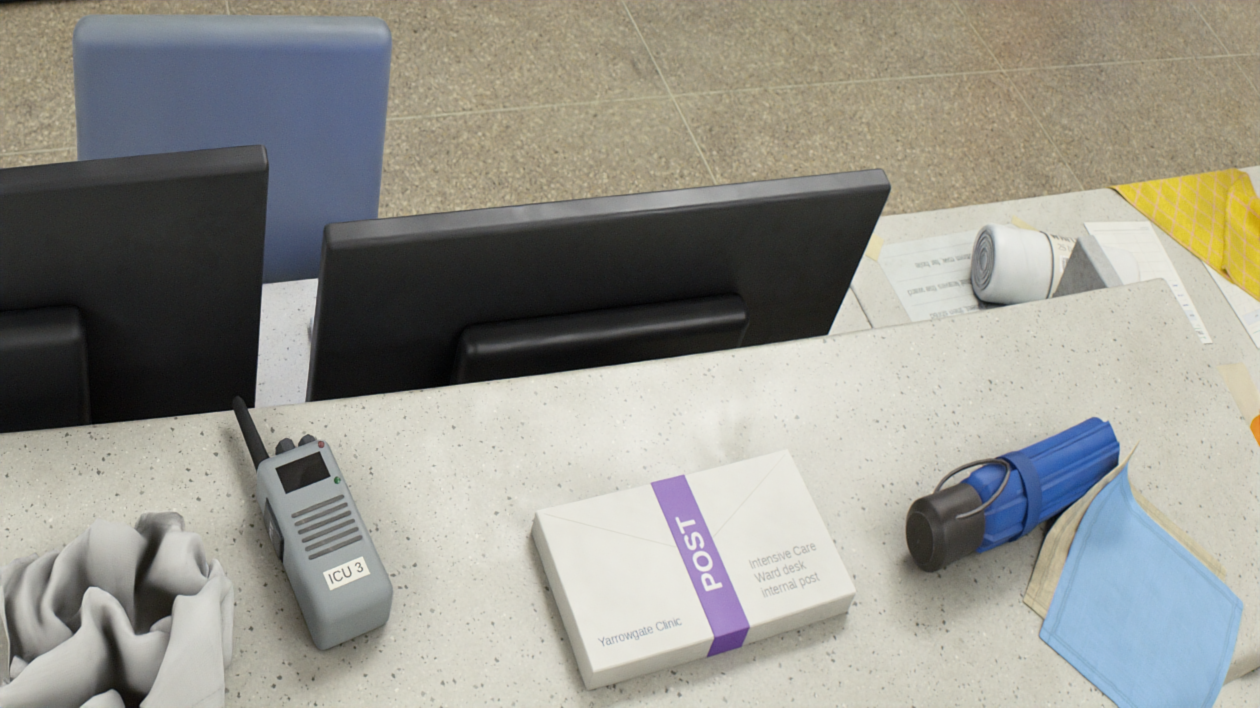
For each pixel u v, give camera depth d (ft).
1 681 2.678
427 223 3.161
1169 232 5.084
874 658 2.578
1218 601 2.511
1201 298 4.801
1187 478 2.774
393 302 3.273
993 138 9.431
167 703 2.381
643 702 2.569
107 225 3.060
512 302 3.318
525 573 2.795
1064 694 2.447
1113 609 2.555
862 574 2.720
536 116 9.753
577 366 3.358
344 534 2.752
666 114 9.726
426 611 2.748
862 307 4.922
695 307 3.341
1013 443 2.918
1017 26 10.434
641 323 3.321
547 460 2.993
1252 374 4.479
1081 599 2.589
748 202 3.179
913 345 3.157
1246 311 4.714
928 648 2.576
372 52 4.835
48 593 2.650
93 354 3.319
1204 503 2.714
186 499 2.969
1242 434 2.836
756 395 3.084
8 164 9.586
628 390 3.118
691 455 2.977
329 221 5.212
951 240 5.135
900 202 8.986
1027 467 2.657
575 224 3.160
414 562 2.830
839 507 2.846
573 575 2.710
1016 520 2.635
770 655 2.612
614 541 2.760
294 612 2.763
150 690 2.491
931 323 3.203
